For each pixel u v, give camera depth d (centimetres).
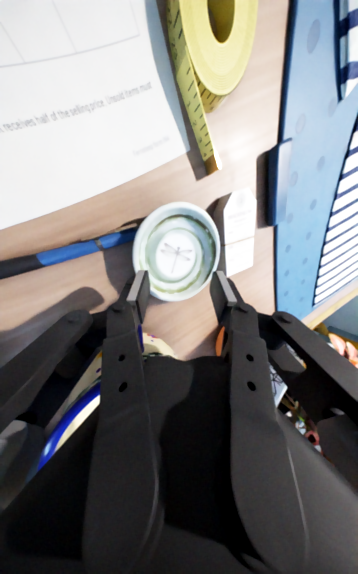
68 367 7.2
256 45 14.0
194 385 5.1
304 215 23.3
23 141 10.0
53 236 11.7
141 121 11.9
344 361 5.9
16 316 12.4
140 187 13.1
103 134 11.2
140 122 11.9
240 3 11.5
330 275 32.9
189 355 23.3
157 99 12.0
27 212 10.8
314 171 21.1
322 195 23.5
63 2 9.5
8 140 9.8
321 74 16.9
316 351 6.2
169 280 16.2
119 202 12.7
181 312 19.7
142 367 5.3
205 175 15.2
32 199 10.7
